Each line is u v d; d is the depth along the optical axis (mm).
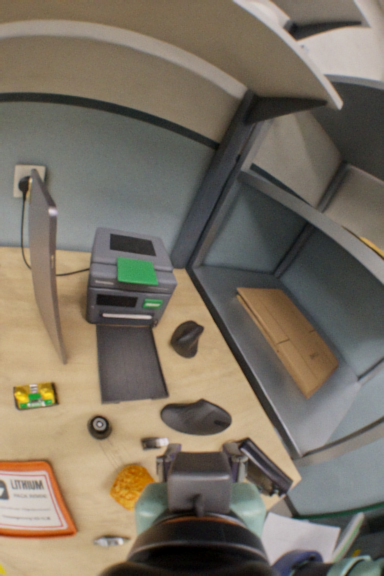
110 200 481
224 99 378
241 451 231
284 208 740
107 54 207
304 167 621
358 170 609
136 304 374
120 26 135
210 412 272
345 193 690
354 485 397
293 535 156
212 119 415
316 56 271
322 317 807
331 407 428
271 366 487
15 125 229
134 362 350
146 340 401
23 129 248
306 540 134
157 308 395
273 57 162
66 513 96
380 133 269
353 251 268
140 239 435
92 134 342
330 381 521
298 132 504
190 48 210
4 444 130
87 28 129
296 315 719
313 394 451
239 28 115
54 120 275
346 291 710
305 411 394
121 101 311
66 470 155
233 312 612
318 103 224
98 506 131
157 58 253
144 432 256
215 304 607
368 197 592
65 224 467
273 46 132
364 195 608
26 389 208
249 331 569
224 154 452
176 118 387
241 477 78
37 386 223
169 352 406
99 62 216
